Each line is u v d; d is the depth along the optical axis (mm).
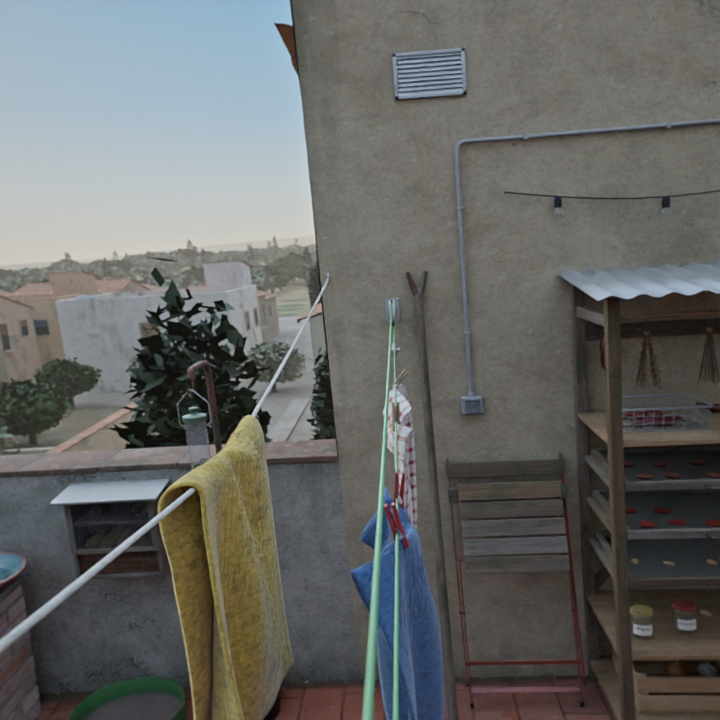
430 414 2572
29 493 2801
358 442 2706
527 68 2424
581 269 2546
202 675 876
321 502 2762
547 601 2799
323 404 14795
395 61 2427
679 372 2604
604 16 2386
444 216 2529
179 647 2905
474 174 2496
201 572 854
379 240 2555
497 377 2635
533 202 2507
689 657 2337
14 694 2669
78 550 2685
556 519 2576
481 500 2663
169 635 2897
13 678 2661
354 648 2874
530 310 2582
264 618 958
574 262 2543
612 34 2396
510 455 2690
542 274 2555
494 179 2497
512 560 2570
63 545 2837
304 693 2836
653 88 2423
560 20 2393
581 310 2459
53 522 2821
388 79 2451
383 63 2442
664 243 2516
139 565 2715
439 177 2503
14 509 2817
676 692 2457
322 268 2582
